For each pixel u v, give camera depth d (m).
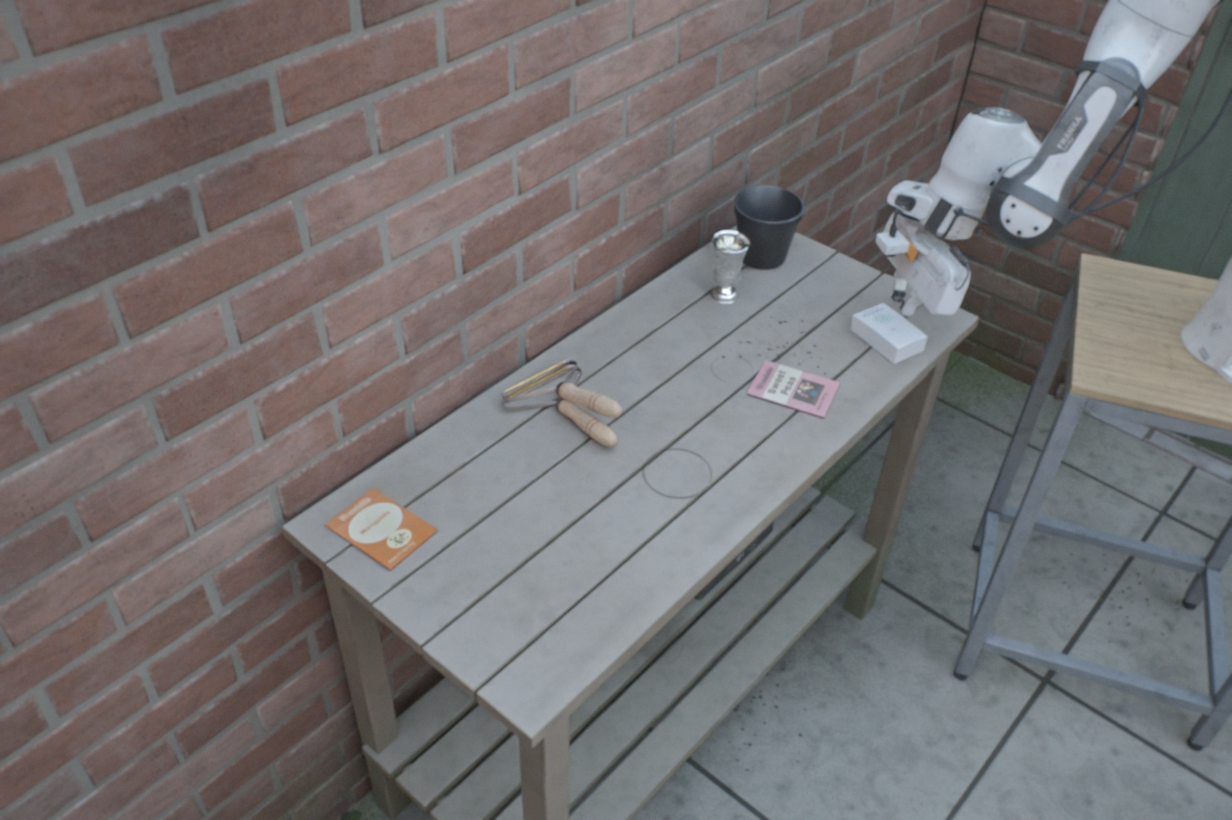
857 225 2.456
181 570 1.346
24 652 1.221
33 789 1.332
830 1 1.902
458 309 1.515
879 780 2.001
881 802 1.969
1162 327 1.767
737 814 1.945
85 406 1.129
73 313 1.070
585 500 1.470
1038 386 2.088
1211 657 2.065
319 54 1.148
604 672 1.276
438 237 1.421
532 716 1.226
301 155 1.190
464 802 1.715
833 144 2.170
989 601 1.999
